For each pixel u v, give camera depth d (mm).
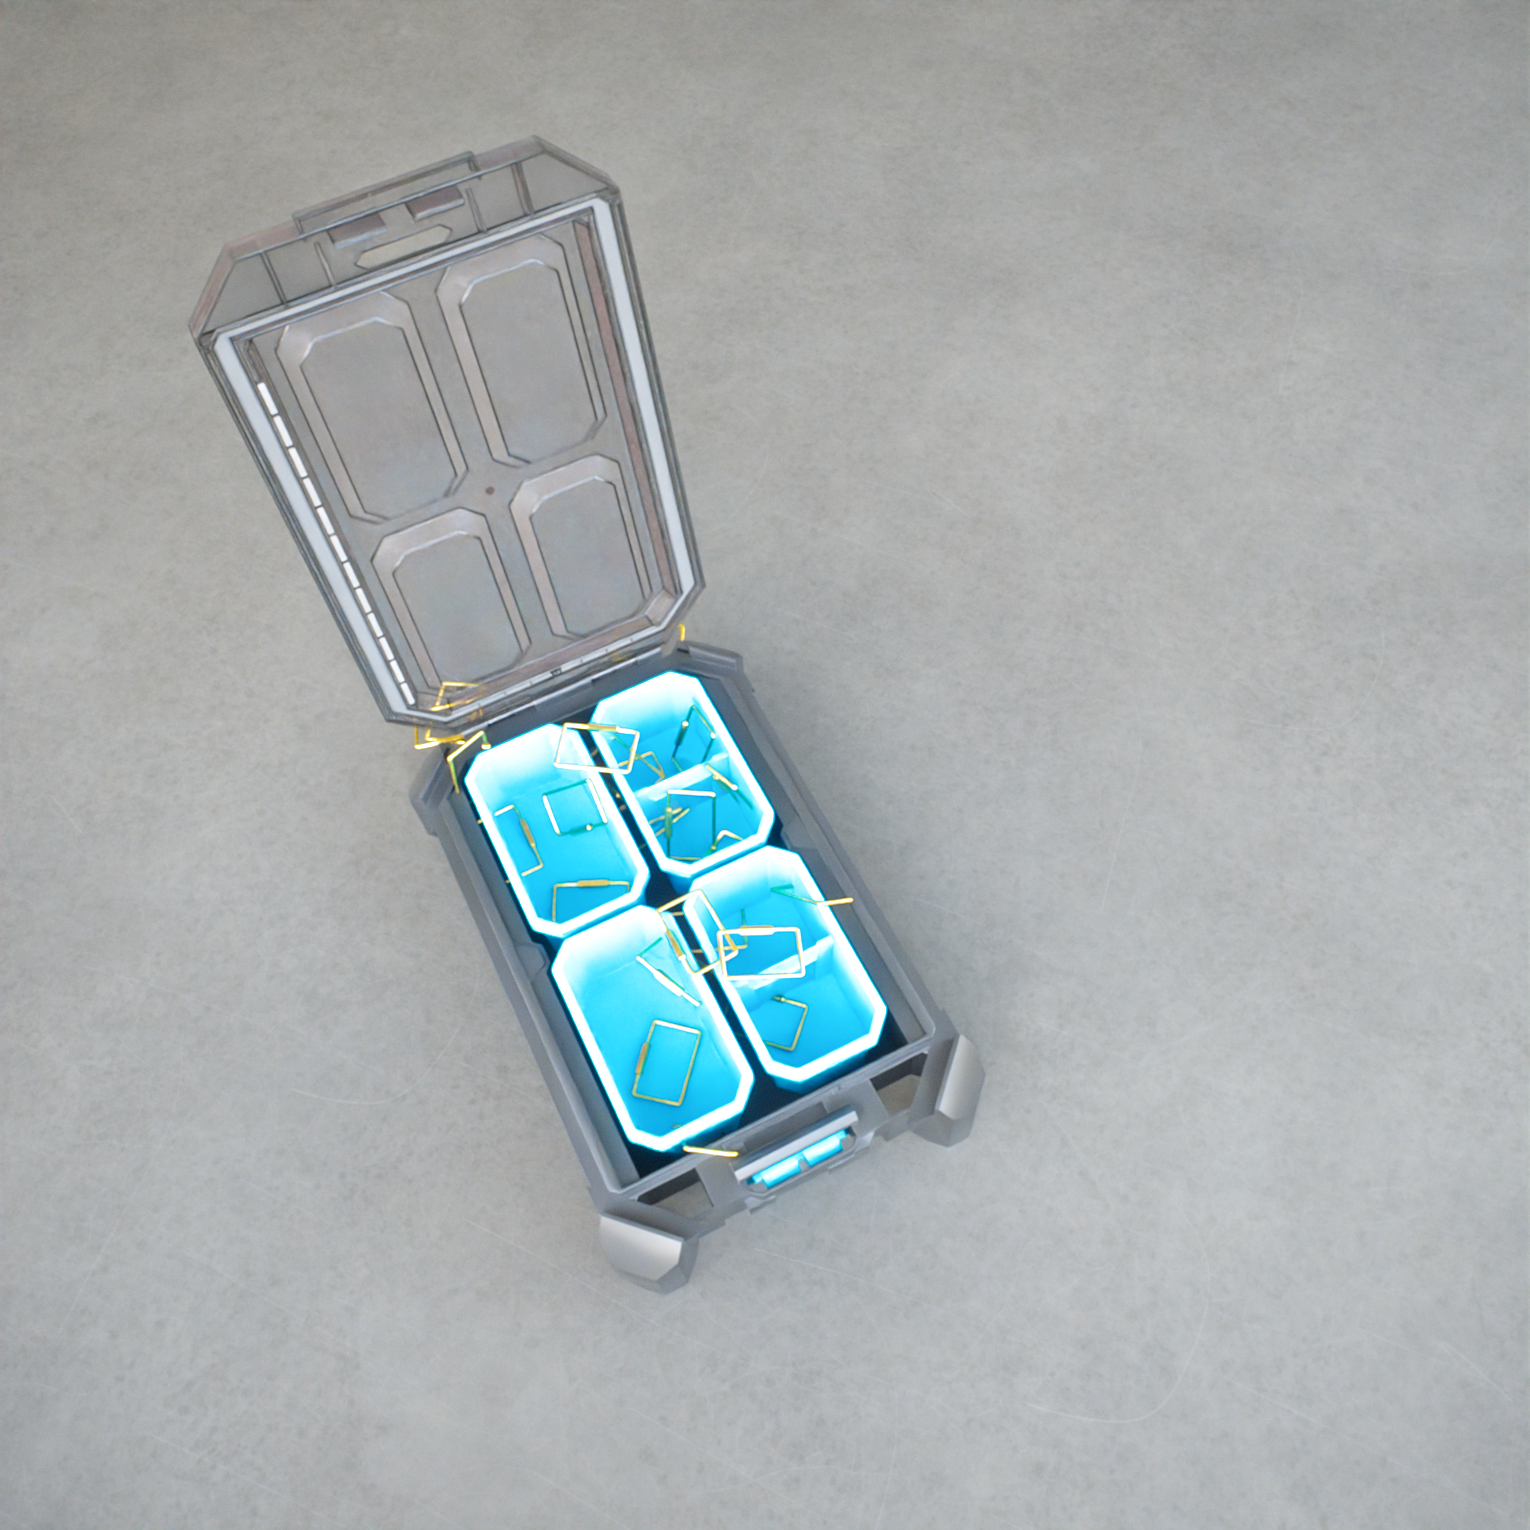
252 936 1103
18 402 1381
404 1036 1060
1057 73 1558
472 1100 1035
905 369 1359
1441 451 1287
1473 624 1198
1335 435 1301
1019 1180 993
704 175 1500
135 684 1219
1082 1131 1008
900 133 1520
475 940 1095
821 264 1430
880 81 1562
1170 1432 914
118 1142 1030
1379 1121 1003
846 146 1514
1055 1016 1049
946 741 1163
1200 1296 953
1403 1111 1006
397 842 1137
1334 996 1048
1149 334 1369
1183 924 1079
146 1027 1071
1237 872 1098
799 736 1170
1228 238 1427
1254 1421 915
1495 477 1271
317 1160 1018
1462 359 1339
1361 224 1429
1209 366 1346
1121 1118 1011
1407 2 1594
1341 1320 942
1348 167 1469
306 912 1111
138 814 1158
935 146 1508
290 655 1228
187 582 1269
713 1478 911
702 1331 954
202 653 1232
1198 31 1583
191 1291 978
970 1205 986
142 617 1253
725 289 1419
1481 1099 1008
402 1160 1016
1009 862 1109
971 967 1069
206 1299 975
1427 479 1273
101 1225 1002
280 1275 981
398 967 1086
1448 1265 956
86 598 1265
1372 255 1408
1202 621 1209
